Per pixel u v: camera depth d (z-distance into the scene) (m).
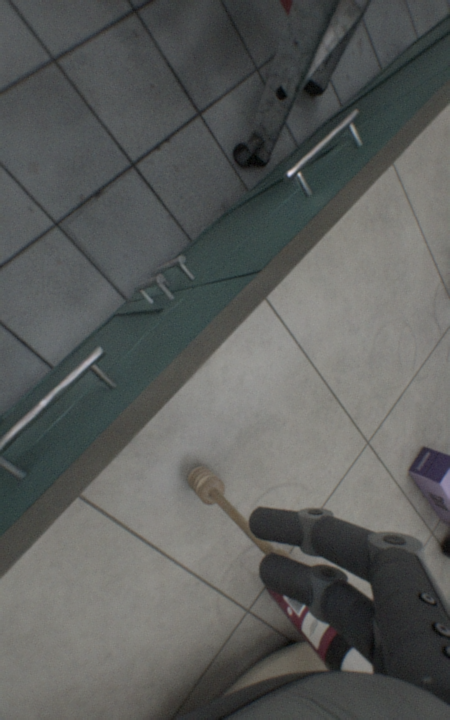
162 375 0.288
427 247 0.359
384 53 1.417
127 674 0.250
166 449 0.245
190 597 0.269
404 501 0.392
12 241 0.885
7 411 0.869
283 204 0.536
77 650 0.230
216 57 1.085
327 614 0.115
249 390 0.273
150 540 0.247
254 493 0.287
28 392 0.882
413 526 0.407
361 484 0.352
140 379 0.327
